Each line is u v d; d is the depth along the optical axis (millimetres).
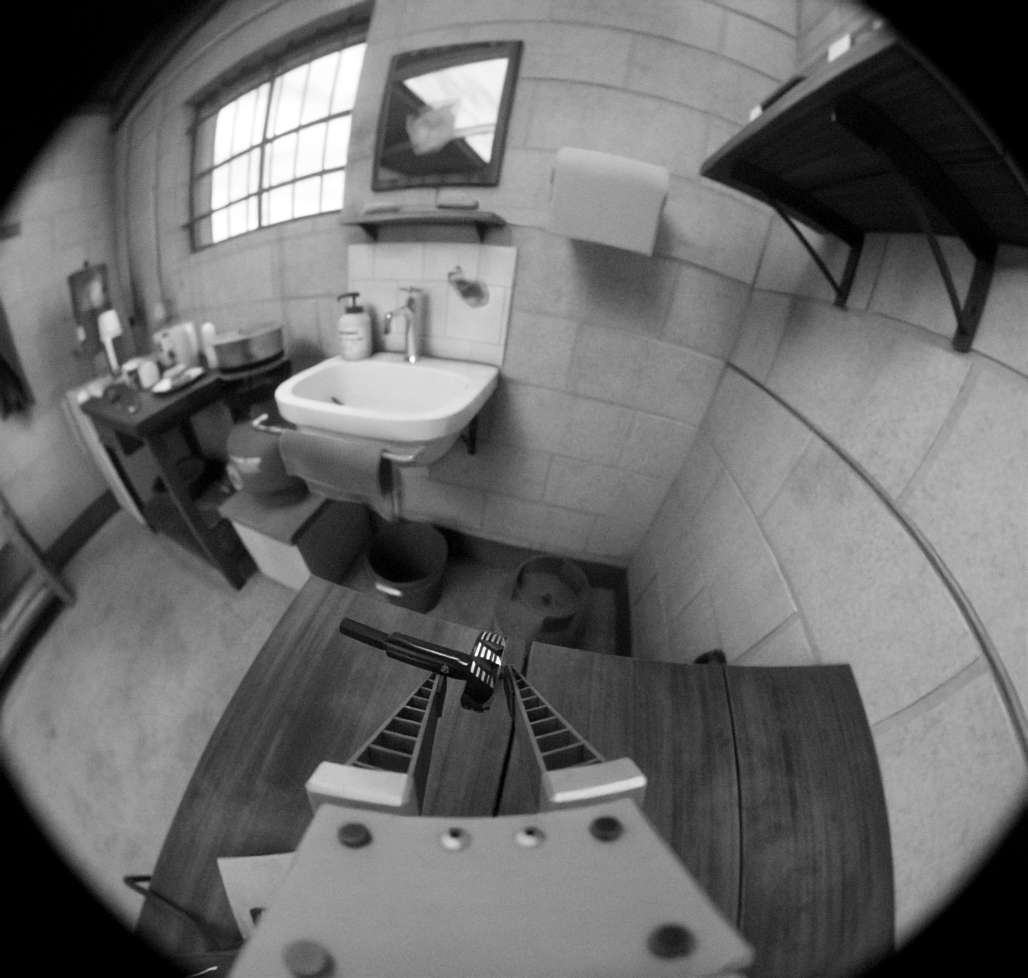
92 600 582
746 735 176
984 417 97
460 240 624
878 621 204
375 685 187
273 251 648
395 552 1126
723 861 99
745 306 594
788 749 160
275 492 799
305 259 666
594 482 988
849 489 293
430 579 950
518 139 453
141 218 452
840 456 318
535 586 938
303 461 493
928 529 165
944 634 116
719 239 517
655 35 208
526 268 650
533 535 1176
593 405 837
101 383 593
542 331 740
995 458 87
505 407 885
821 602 303
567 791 54
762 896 67
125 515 992
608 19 197
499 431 935
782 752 159
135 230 480
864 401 273
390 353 810
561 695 204
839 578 283
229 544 947
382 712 173
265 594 988
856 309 270
